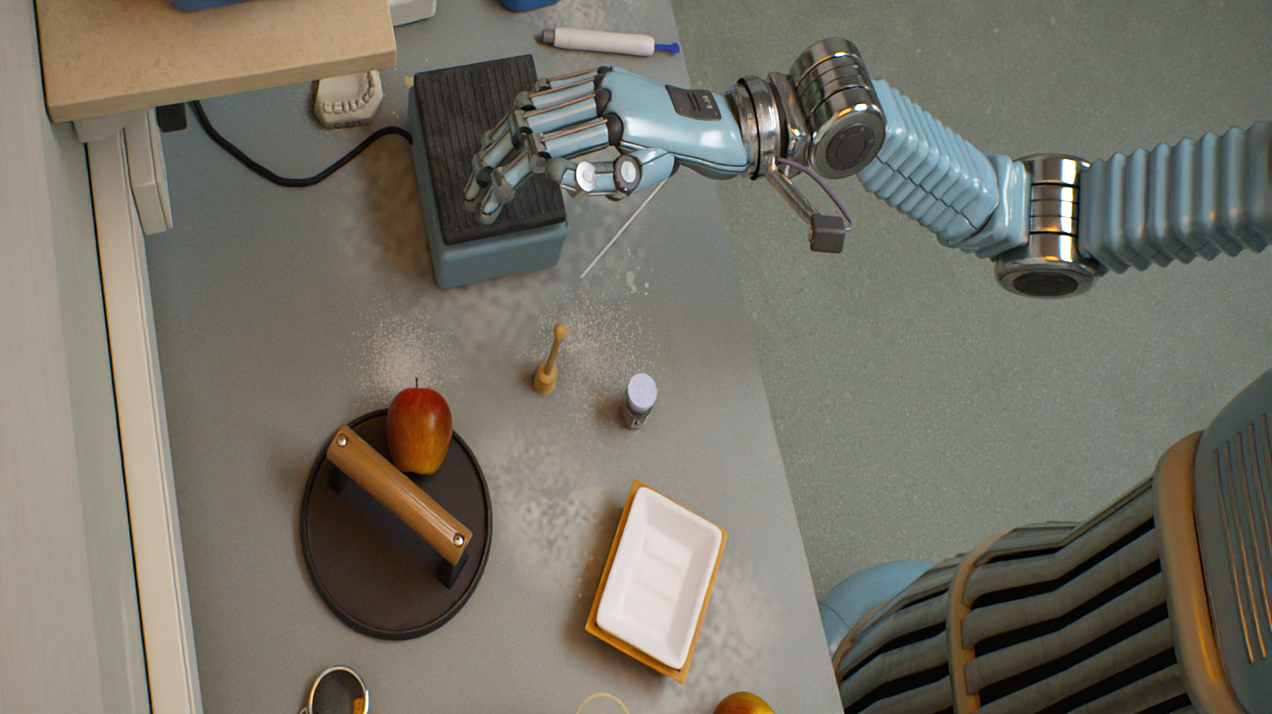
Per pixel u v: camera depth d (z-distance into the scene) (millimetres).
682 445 1302
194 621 1176
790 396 2336
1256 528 1107
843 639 1967
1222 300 2549
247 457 1225
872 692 1763
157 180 1072
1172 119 2650
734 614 1263
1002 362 2429
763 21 2548
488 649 1214
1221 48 2722
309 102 1337
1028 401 2415
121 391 1011
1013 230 1196
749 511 1295
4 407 590
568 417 1290
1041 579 1437
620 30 1423
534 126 1001
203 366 1242
